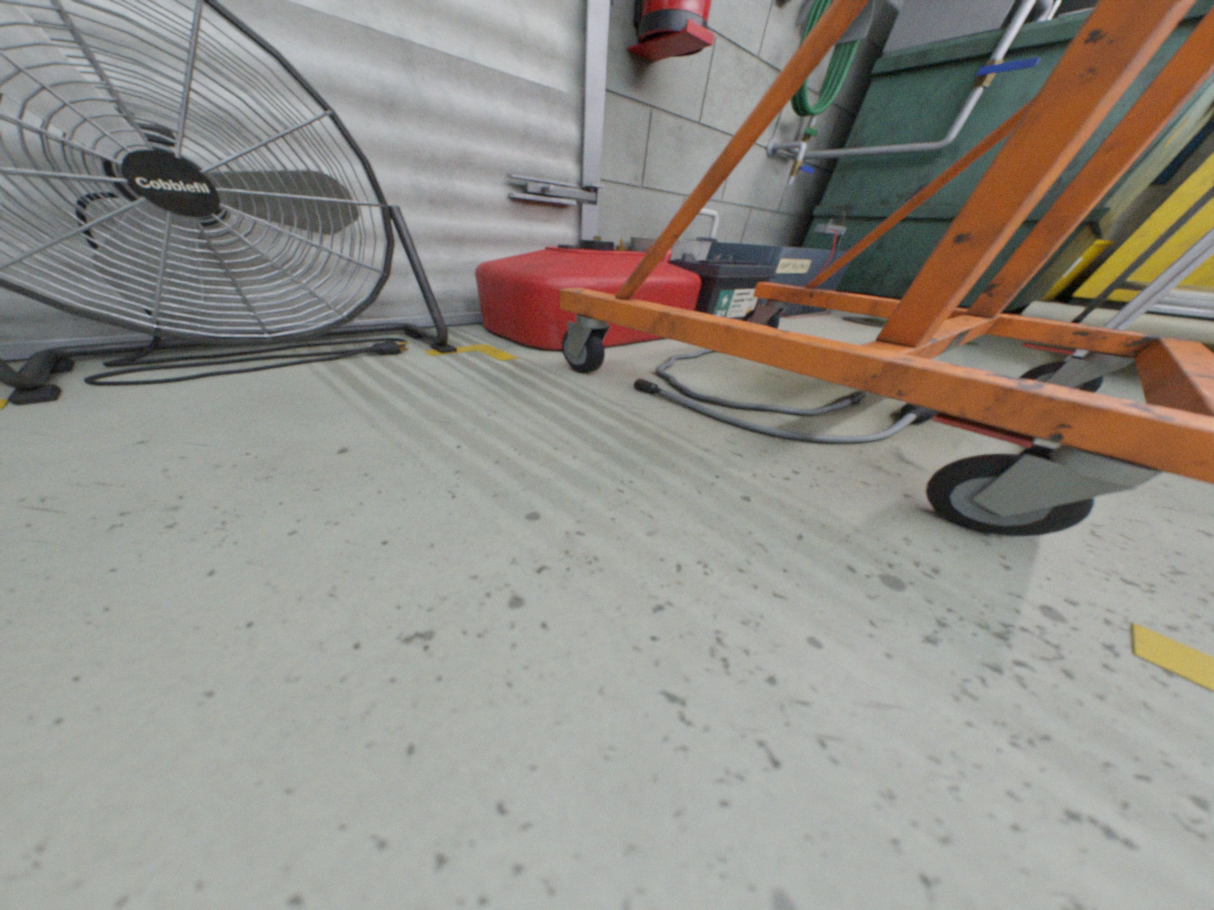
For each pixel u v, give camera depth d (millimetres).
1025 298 1329
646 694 203
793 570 288
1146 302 737
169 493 318
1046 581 296
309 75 561
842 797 170
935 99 1157
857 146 1329
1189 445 229
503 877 143
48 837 144
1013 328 635
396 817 155
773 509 354
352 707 189
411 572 263
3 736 170
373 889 138
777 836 158
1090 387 609
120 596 233
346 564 266
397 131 658
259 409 462
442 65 641
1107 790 179
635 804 163
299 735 177
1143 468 246
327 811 155
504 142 767
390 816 155
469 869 144
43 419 409
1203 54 392
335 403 491
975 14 1038
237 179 467
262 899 134
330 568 262
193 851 143
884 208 1343
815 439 475
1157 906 147
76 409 433
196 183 418
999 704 211
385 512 315
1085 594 286
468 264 862
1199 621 271
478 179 779
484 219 831
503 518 318
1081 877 153
